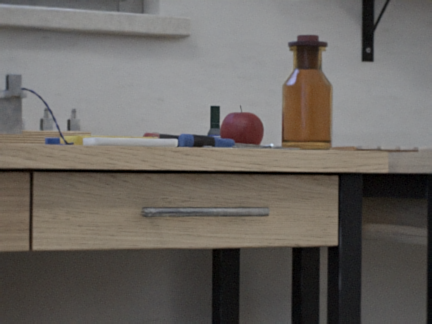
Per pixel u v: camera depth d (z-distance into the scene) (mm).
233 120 1819
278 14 2154
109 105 2027
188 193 1594
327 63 2194
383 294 2239
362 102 2223
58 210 1523
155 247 1575
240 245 1624
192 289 2086
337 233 1684
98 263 2019
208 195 1606
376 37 2235
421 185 1716
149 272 2055
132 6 2124
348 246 1689
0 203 1494
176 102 2076
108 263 2026
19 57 1966
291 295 2047
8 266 1958
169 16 2034
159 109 2063
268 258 2145
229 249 2026
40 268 1979
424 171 1675
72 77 2002
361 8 2222
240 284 2123
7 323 1957
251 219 1631
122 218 1557
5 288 1956
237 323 2031
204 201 1603
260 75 2140
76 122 1890
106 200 1549
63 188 1526
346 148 1934
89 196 1540
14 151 1469
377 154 1673
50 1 2065
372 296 2230
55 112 1990
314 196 1669
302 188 1662
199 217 1600
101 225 1546
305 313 2020
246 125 1812
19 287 1965
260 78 2140
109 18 1991
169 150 1550
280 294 2154
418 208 1784
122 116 2036
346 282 1688
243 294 2125
